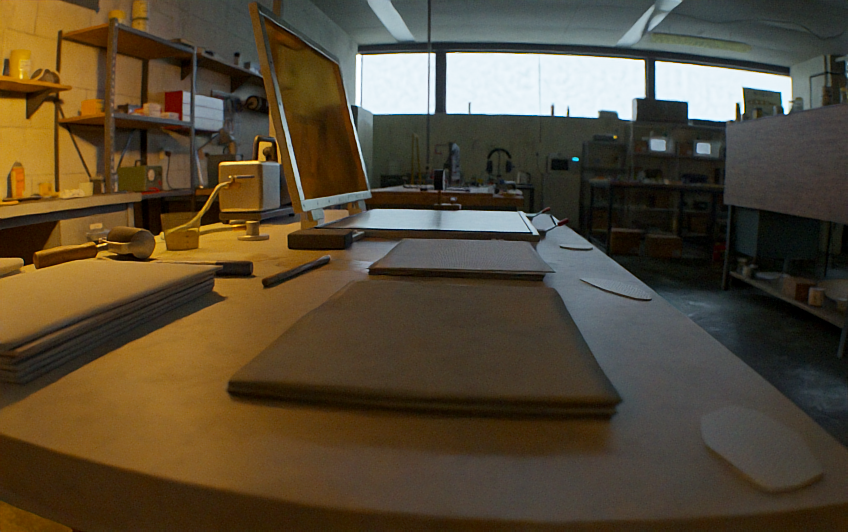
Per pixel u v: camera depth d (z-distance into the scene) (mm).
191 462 218
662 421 263
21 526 1144
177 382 308
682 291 4368
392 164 8648
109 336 377
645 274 5153
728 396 289
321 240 878
